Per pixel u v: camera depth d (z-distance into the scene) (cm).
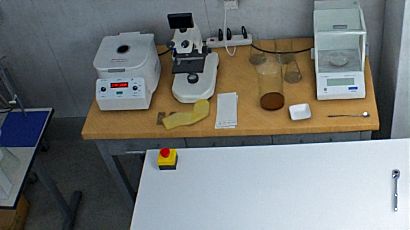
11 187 213.1
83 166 314.2
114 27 268.2
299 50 263.3
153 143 234.0
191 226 186.7
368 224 185.6
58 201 266.7
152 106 236.8
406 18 212.8
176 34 223.3
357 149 212.1
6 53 277.2
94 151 323.4
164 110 234.6
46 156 320.4
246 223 187.4
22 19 261.8
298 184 200.0
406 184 198.1
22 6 256.2
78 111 310.4
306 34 275.6
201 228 186.0
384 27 268.2
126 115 232.8
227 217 189.5
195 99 235.0
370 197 194.4
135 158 287.8
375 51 284.7
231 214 190.5
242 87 244.5
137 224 187.3
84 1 256.2
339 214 189.3
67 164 315.4
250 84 245.8
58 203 267.5
